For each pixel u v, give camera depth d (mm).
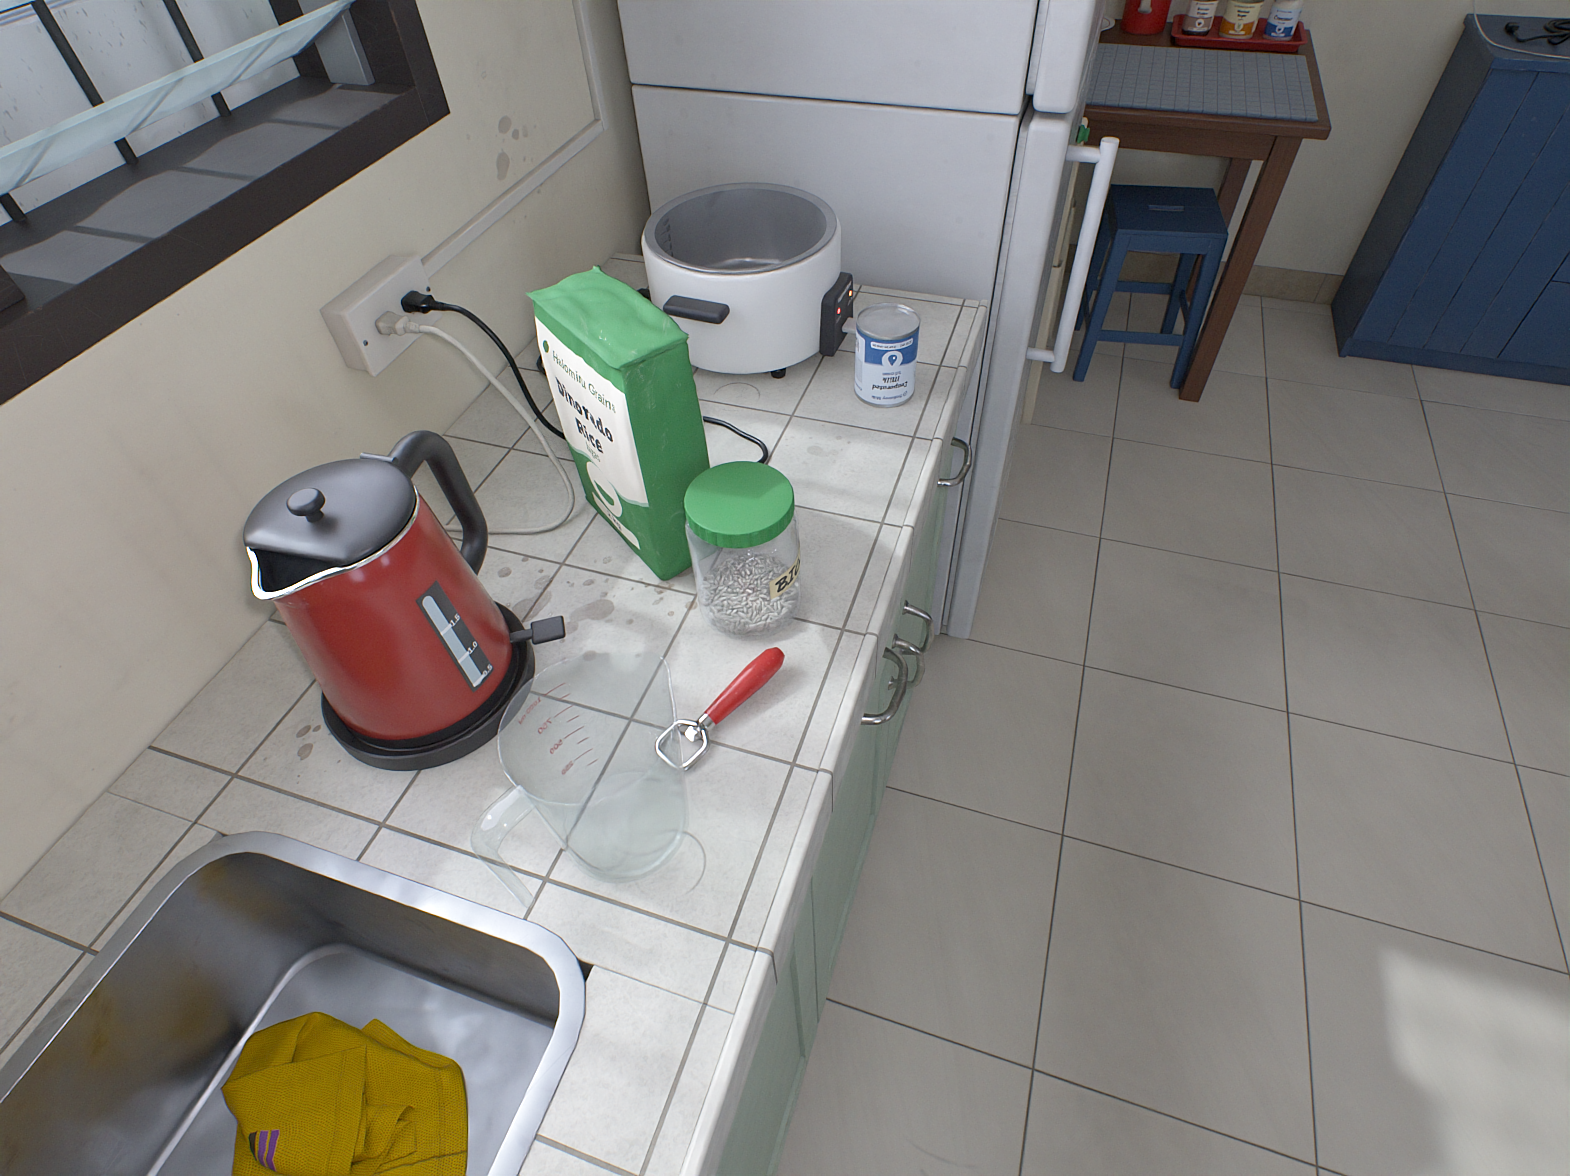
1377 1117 1246
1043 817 1578
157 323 670
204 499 741
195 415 717
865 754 1159
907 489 922
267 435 788
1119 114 1904
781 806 677
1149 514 2102
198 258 690
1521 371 2396
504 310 1084
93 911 639
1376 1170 1204
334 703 679
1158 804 1587
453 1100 688
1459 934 1414
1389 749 1647
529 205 1087
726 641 790
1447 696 1722
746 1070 600
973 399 1362
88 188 724
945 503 1441
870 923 1459
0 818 638
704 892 632
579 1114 540
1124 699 1744
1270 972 1384
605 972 597
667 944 608
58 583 641
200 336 706
